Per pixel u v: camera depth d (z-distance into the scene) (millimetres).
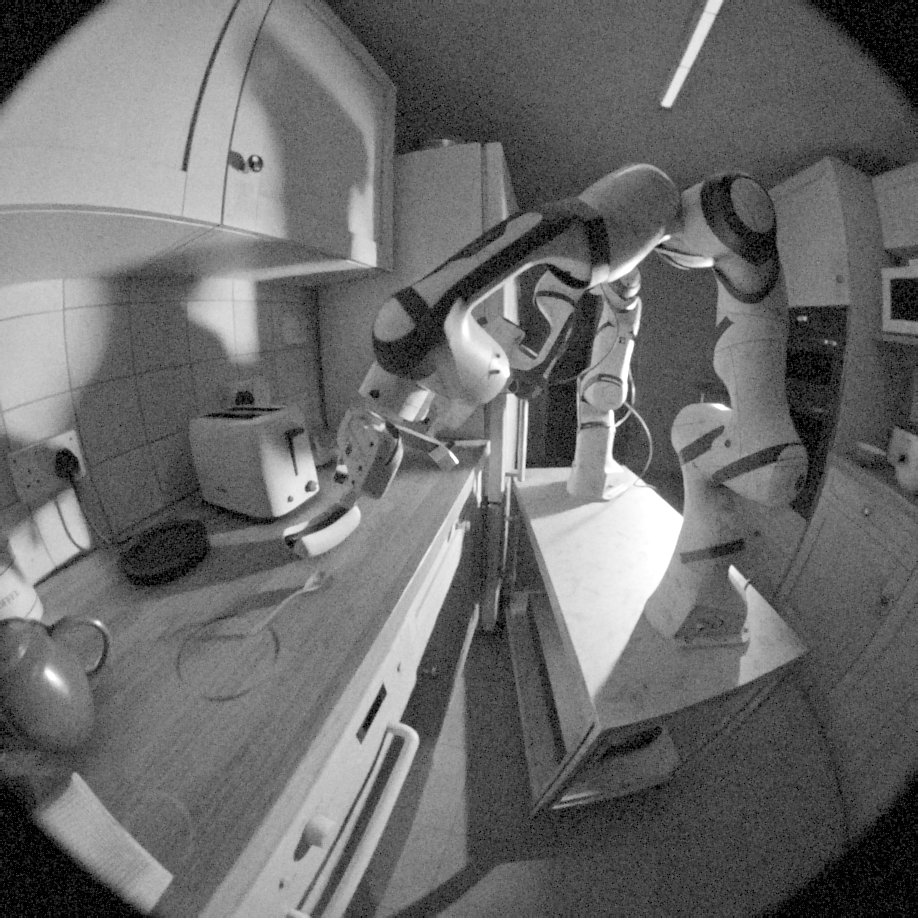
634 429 2953
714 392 2165
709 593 417
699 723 736
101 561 361
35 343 254
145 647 243
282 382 951
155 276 478
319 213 563
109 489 434
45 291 248
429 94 885
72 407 349
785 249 938
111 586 316
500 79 784
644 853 354
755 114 556
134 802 76
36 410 274
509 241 284
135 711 163
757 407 319
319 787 206
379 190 770
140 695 183
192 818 92
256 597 368
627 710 341
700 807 434
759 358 312
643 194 272
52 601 236
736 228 234
